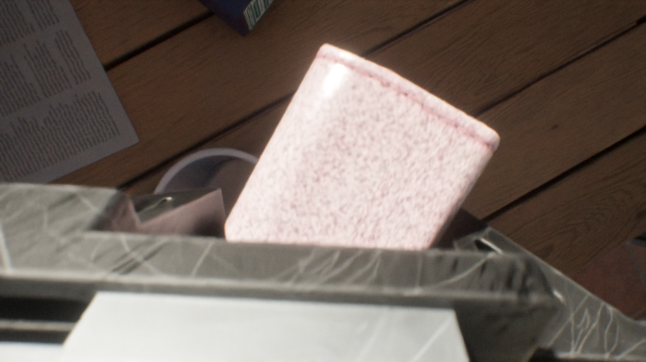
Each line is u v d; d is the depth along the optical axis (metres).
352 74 0.074
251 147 0.294
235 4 0.250
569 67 0.312
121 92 0.283
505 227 0.317
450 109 0.074
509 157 0.313
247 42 0.288
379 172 0.076
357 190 0.076
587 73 0.313
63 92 0.279
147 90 0.284
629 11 0.312
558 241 0.322
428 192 0.076
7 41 0.273
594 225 0.323
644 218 0.327
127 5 0.279
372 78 0.074
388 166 0.075
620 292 1.145
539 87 0.311
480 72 0.305
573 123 0.315
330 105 0.074
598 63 0.313
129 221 0.052
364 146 0.075
